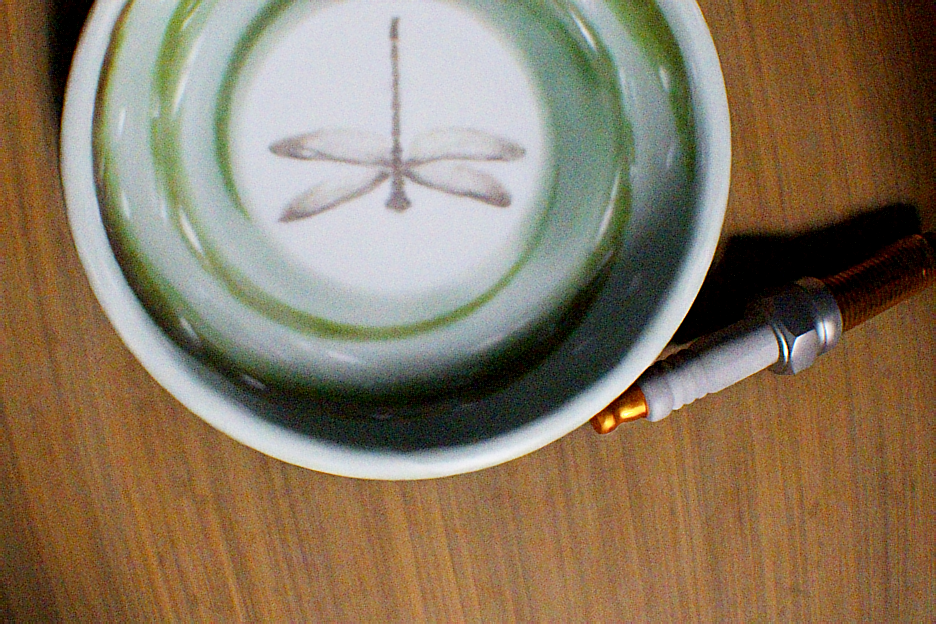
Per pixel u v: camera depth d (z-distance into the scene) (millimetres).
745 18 164
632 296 146
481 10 148
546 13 148
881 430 175
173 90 139
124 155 134
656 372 153
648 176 149
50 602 154
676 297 142
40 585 154
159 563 157
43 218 149
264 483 158
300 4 143
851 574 177
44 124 147
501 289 152
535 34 149
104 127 130
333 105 146
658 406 152
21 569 153
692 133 143
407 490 162
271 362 143
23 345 150
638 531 169
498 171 151
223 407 133
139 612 157
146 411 154
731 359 154
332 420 140
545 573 167
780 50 165
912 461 177
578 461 166
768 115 166
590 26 148
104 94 129
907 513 178
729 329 158
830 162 169
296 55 144
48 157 148
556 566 167
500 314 151
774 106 166
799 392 172
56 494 153
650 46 144
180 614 158
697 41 139
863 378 174
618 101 150
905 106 170
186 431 156
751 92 165
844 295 159
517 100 150
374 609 163
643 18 143
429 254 150
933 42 170
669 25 140
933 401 177
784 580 175
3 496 152
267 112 144
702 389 155
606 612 170
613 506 168
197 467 156
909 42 169
